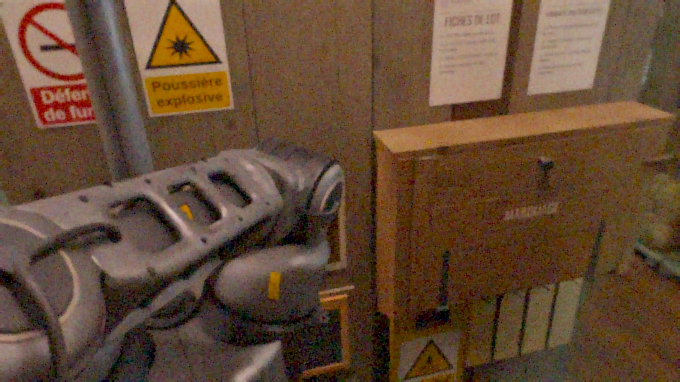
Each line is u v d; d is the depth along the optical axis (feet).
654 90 9.632
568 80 4.123
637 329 7.953
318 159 2.100
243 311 2.144
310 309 2.305
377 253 4.363
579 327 8.033
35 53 3.011
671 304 8.467
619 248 4.520
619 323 8.091
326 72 3.559
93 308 0.781
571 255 4.393
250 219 1.440
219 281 2.204
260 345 2.144
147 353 2.051
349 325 4.737
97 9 1.676
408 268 3.955
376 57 3.608
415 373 5.073
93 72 1.759
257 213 1.497
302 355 2.333
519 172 3.806
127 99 1.846
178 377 1.995
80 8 1.656
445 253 3.965
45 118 3.191
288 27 3.349
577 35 3.952
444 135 3.721
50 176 3.374
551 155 3.813
